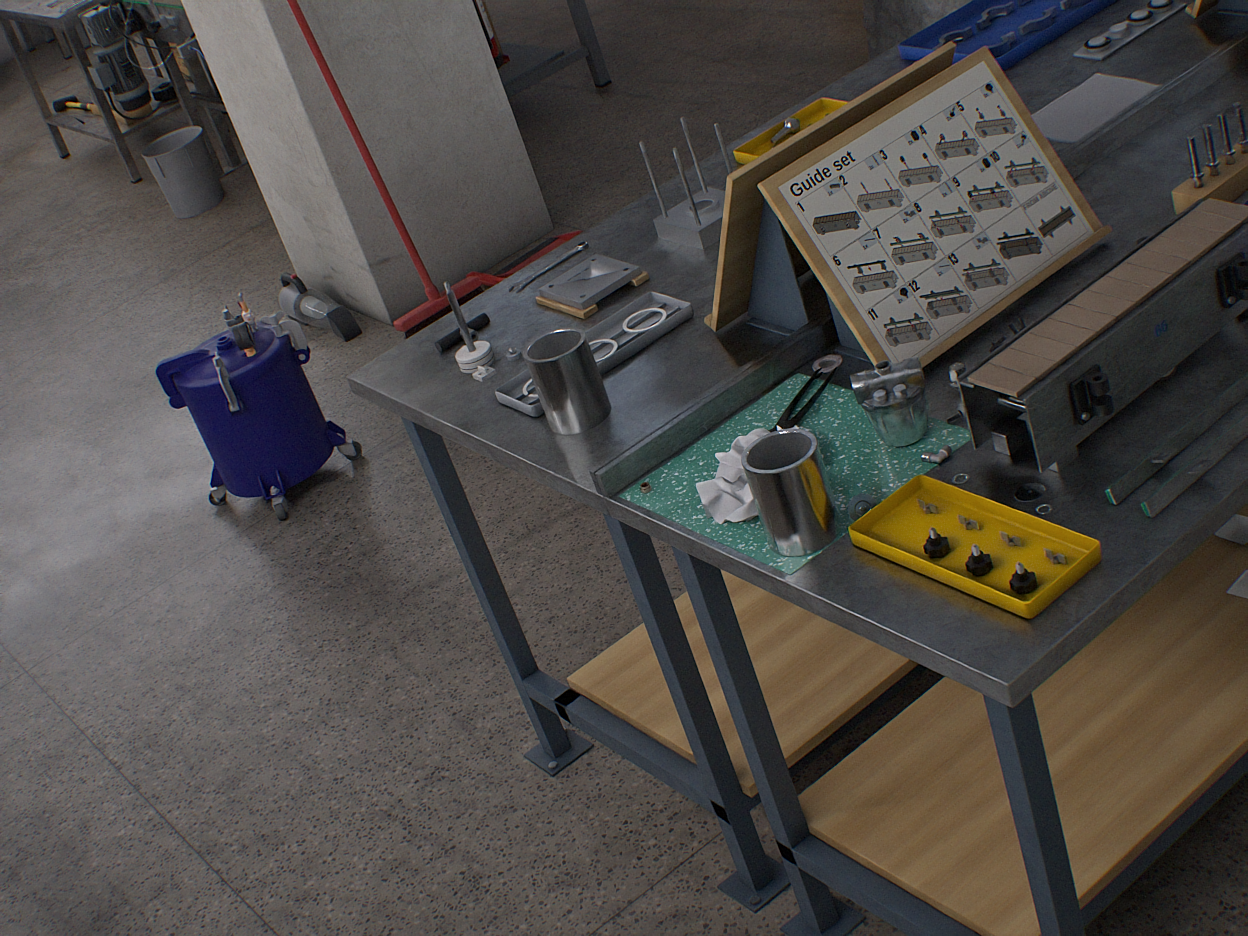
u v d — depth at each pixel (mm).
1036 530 2190
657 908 3096
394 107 5214
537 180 6022
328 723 3838
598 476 2544
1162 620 2961
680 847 3206
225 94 5473
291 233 5654
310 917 3340
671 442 2598
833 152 2591
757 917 3007
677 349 2863
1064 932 2285
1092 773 2725
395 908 3293
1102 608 2051
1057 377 2231
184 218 6823
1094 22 3470
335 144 5138
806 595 2247
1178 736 2729
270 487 4634
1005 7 3615
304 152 5220
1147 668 2877
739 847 2997
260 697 3996
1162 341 2334
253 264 6189
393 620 4092
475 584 3324
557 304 3100
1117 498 2190
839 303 2548
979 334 2623
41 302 6563
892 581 2206
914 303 2590
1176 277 2344
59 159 8079
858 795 2848
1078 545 2138
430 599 4118
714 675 3211
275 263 6132
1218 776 2658
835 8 6567
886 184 2611
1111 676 2889
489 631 3943
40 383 5913
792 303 2754
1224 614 2923
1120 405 2316
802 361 2700
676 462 2584
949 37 3579
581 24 6463
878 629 2150
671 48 6725
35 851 3764
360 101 5148
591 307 3051
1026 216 2686
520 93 6812
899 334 2572
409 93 5229
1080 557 2126
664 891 3126
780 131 3411
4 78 9849
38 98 7919
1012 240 2669
